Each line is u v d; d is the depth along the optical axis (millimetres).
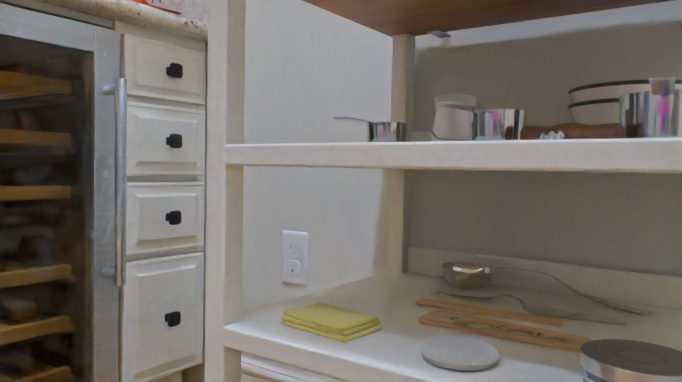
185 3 1362
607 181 841
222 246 636
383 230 1071
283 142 1213
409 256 996
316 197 1164
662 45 797
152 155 1186
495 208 942
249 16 1266
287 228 1211
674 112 504
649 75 807
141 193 1173
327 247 1149
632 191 822
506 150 445
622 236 831
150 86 1178
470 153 463
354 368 534
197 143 1290
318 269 1164
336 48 1127
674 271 793
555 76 882
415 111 1026
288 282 1207
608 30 837
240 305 660
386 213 1066
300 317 630
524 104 911
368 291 836
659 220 803
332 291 832
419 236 1026
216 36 635
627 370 420
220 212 637
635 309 740
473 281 835
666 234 798
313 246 1171
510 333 615
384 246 1070
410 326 653
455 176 983
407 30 956
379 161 514
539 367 523
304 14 1173
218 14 633
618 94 649
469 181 968
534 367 523
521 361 539
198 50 1304
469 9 825
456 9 827
